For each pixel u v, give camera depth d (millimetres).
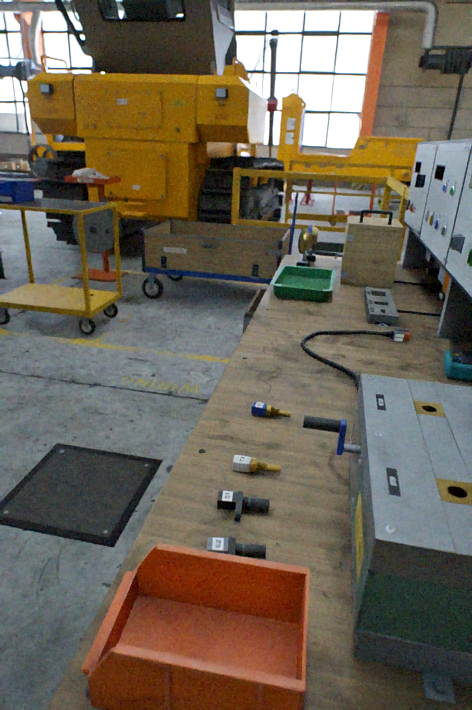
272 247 3876
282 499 621
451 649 398
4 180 12584
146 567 458
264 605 451
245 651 427
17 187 3255
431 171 1408
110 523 1784
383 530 375
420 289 1594
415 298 1494
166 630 442
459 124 15749
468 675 411
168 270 4140
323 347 1097
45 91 4915
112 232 4684
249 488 638
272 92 8294
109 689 372
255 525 576
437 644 397
